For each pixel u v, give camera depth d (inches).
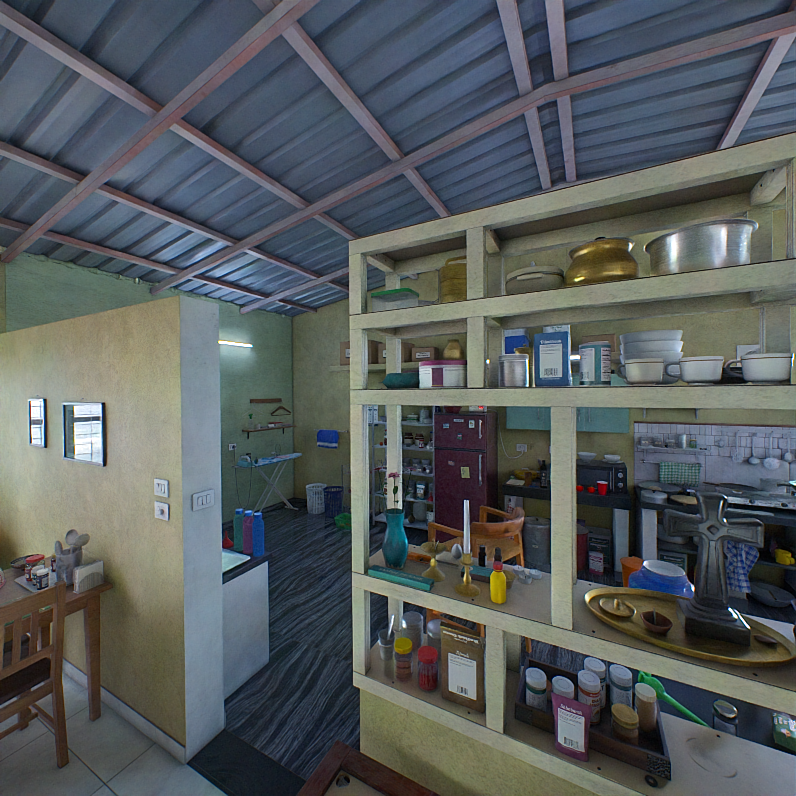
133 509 80.77
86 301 145.05
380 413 213.21
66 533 96.19
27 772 71.37
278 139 95.47
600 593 44.71
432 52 79.01
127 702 82.94
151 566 77.73
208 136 91.47
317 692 89.77
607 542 151.38
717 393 32.57
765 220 38.46
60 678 73.63
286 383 239.93
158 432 75.92
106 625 86.96
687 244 35.19
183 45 69.98
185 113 78.56
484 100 92.35
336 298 221.07
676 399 33.95
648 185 34.76
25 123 82.38
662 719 43.47
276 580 143.38
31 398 105.57
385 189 122.59
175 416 73.08
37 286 132.23
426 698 46.73
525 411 163.32
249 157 100.21
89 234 124.36
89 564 83.47
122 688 83.89
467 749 45.46
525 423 163.39
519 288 43.35
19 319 128.04
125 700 83.34
